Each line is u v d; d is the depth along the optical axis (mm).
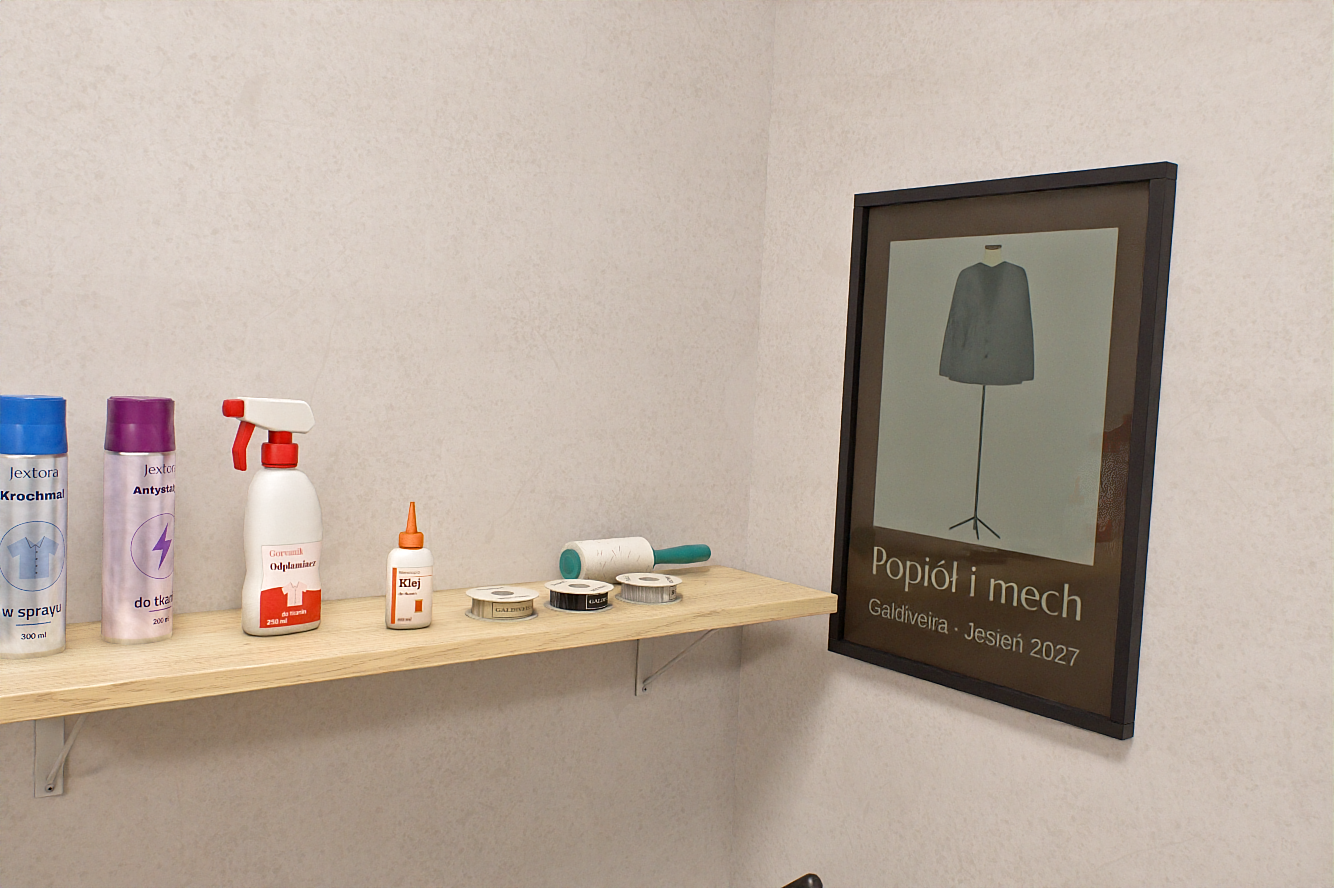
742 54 1549
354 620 1173
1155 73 1160
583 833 1498
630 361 1480
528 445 1399
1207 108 1120
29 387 1071
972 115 1331
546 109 1375
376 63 1245
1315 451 1046
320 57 1208
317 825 1277
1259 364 1083
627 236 1461
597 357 1449
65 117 1070
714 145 1533
